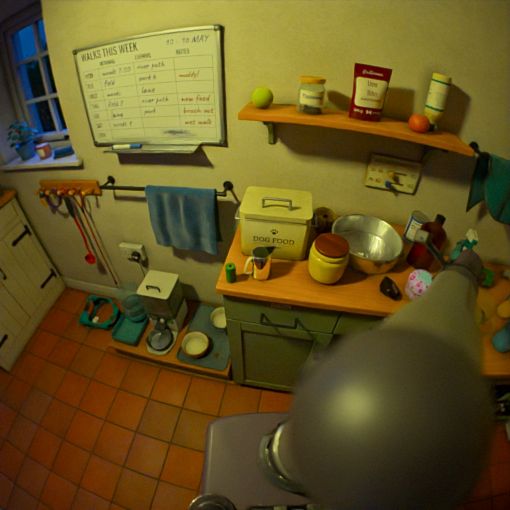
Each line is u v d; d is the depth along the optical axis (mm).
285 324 898
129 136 986
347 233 994
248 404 1355
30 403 1234
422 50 602
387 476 66
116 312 1654
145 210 1260
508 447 997
